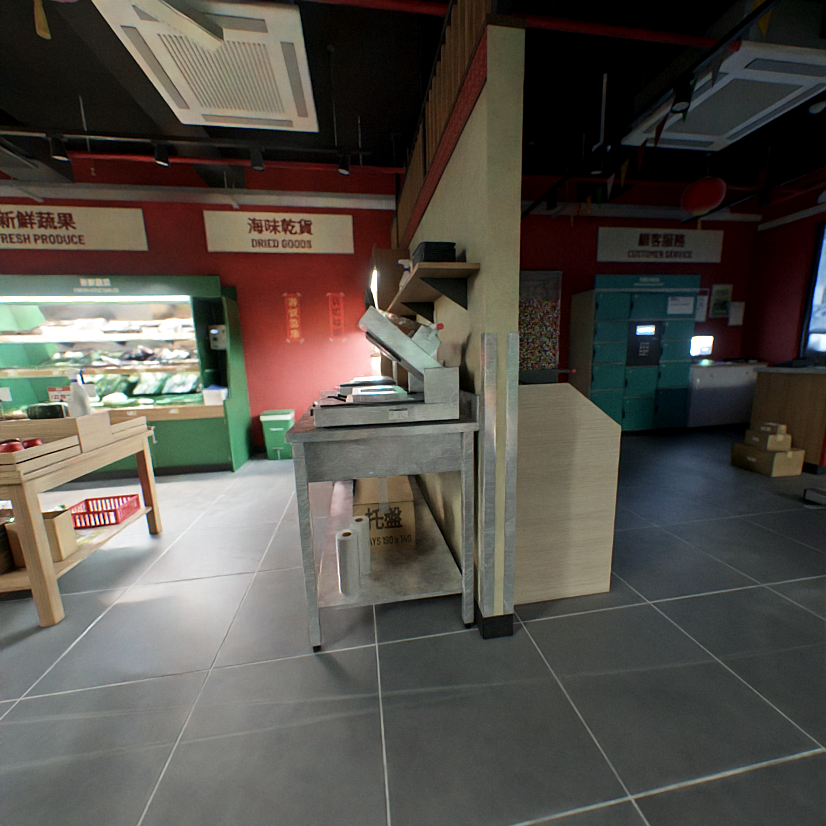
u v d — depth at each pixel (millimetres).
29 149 2559
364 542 1544
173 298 3527
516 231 1169
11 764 1020
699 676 1229
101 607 1671
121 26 1772
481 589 1403
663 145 2959
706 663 1278
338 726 1098
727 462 3496
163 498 3002
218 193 3446
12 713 1170
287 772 979
